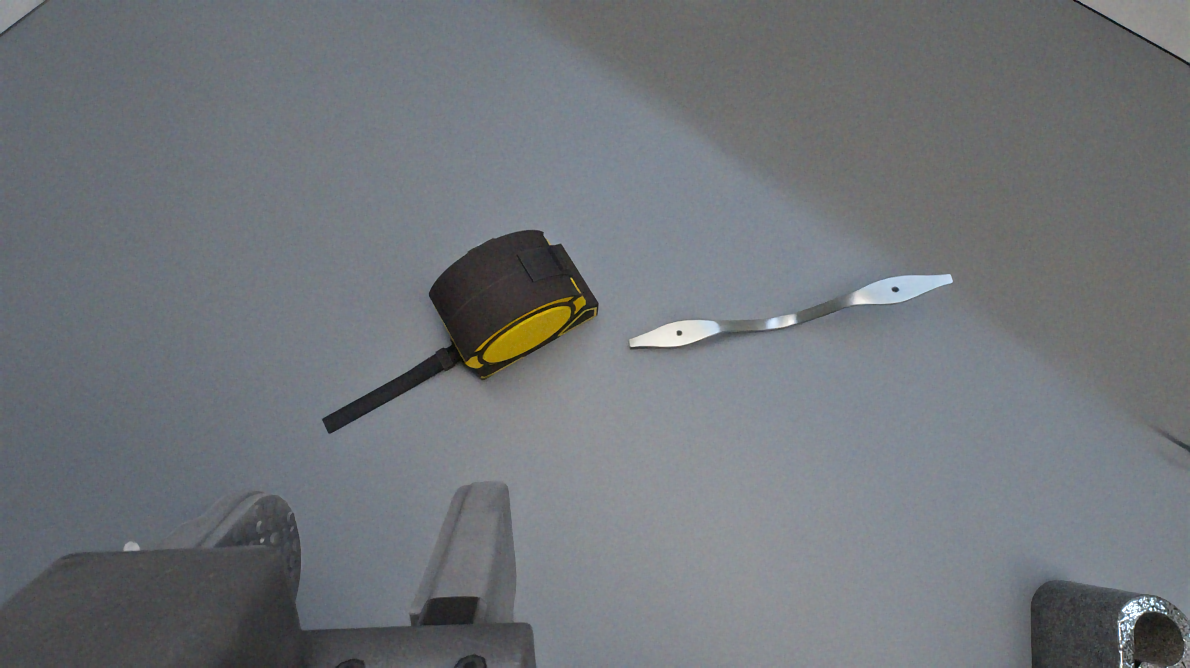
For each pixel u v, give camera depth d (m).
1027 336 0.406
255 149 0.431
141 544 0.357
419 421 0.380
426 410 0.383
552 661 0.345
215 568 0.082
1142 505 0.377
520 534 0.363
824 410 0.389
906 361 0.399
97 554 0.086
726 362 0.396
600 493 0.371
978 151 0.446
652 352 0.397
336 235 0.414
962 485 0.378
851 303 0.375
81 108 0.437
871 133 0.448
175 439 0.374
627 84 0.454
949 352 0.402
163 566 0.083
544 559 0.360
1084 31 0.479
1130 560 0.368
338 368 0.389
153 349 0.389
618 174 0.433
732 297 0.409
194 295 0.400
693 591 0.357
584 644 0.347
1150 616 0.314
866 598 0.358
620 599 0.355
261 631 0.080
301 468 0.371
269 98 0.443
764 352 0.399
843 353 0.400
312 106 0.442
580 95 0.451
